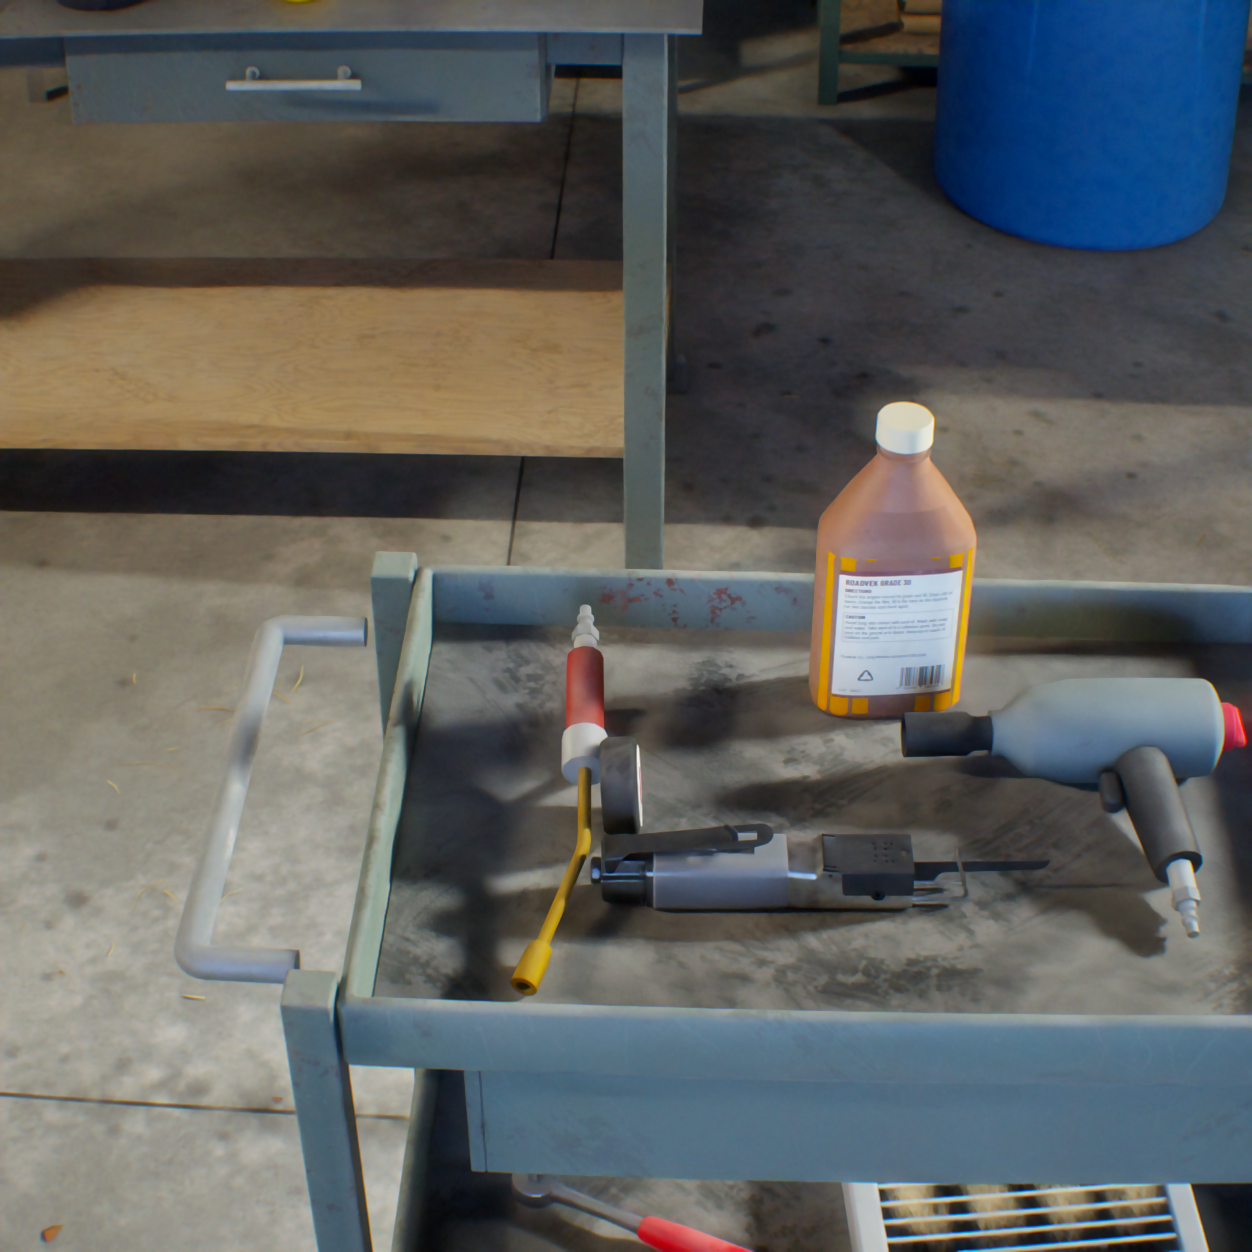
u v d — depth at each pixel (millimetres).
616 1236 1744
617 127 4270
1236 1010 1462
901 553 1599
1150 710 1593
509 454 3053
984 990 1480
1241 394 3557
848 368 3605
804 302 3764
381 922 1521
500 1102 1471
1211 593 1736
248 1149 2404
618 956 1506
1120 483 3363
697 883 1518
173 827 2793
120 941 2642
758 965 1499
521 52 2637
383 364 3200
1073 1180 1498
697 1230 1720
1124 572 3193
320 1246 1548
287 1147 2407
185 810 2817
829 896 1525
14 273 3419
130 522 3289
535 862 1575
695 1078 1449
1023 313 3742
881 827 1601
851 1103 1458
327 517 3296
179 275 3404
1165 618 1751
